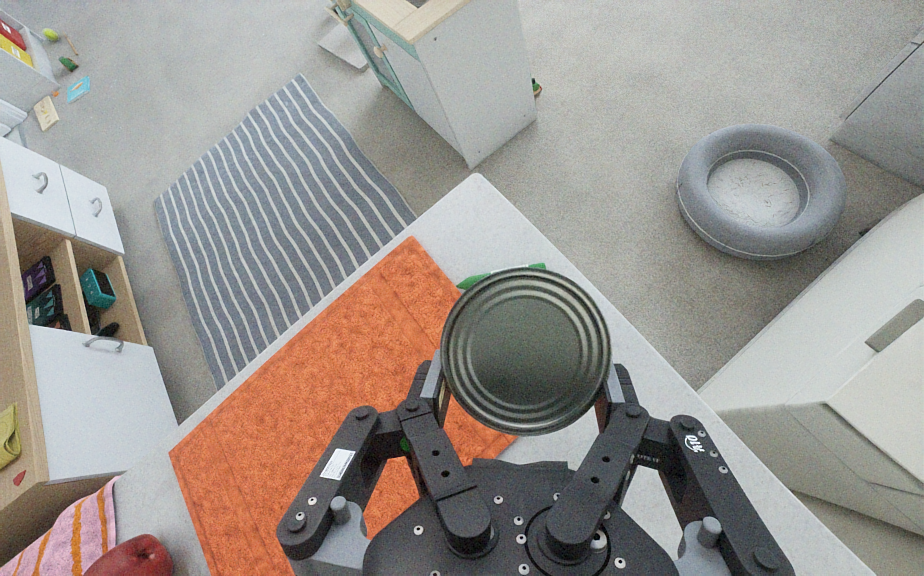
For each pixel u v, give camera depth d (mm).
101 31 2463
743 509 105
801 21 1199
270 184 1549
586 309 166
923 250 484
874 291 479
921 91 845
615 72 1315
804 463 433
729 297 1005
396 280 411
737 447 293
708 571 98
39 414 900
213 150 1719
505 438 337
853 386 313
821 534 263
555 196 1223
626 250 1116
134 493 418
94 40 2447
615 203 1167
